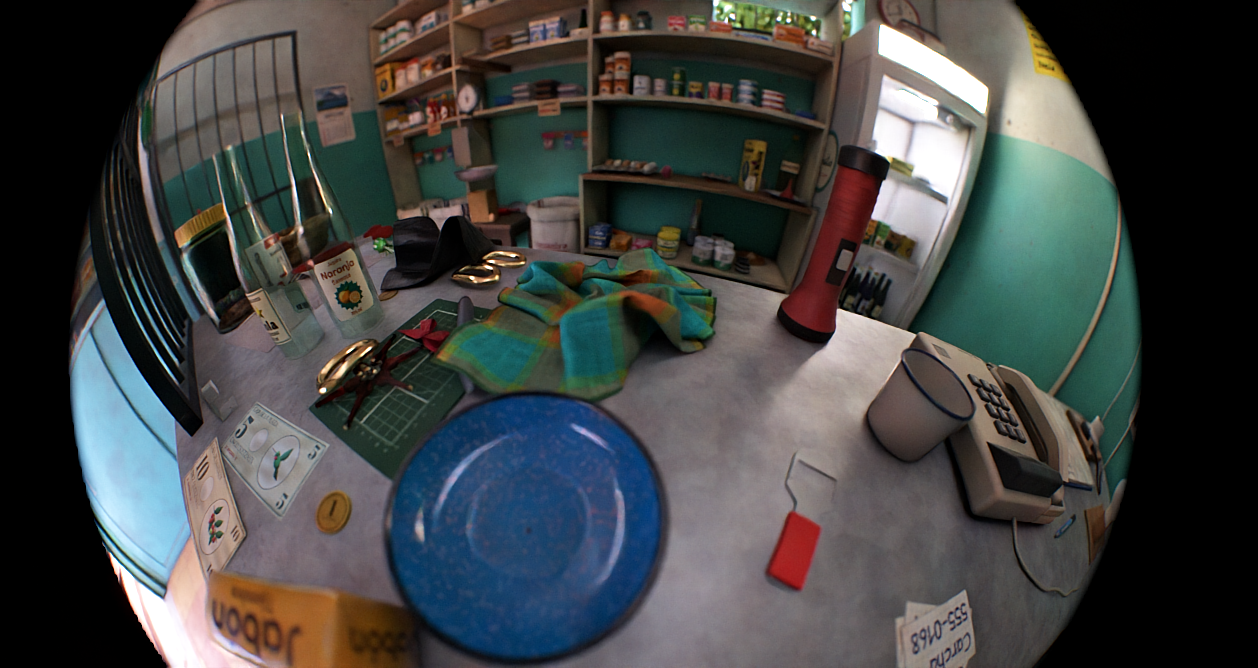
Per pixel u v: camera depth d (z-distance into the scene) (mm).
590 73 1039
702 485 150
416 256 359
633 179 1230
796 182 1258
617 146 1475
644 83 1028
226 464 114
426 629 69
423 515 118
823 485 143
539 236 1585
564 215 1493
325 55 796
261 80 514
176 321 193
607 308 206
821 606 91
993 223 445
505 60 1143
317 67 802
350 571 96
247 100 506
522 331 251
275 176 925
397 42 1030
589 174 1304
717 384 210
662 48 1011
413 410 180
